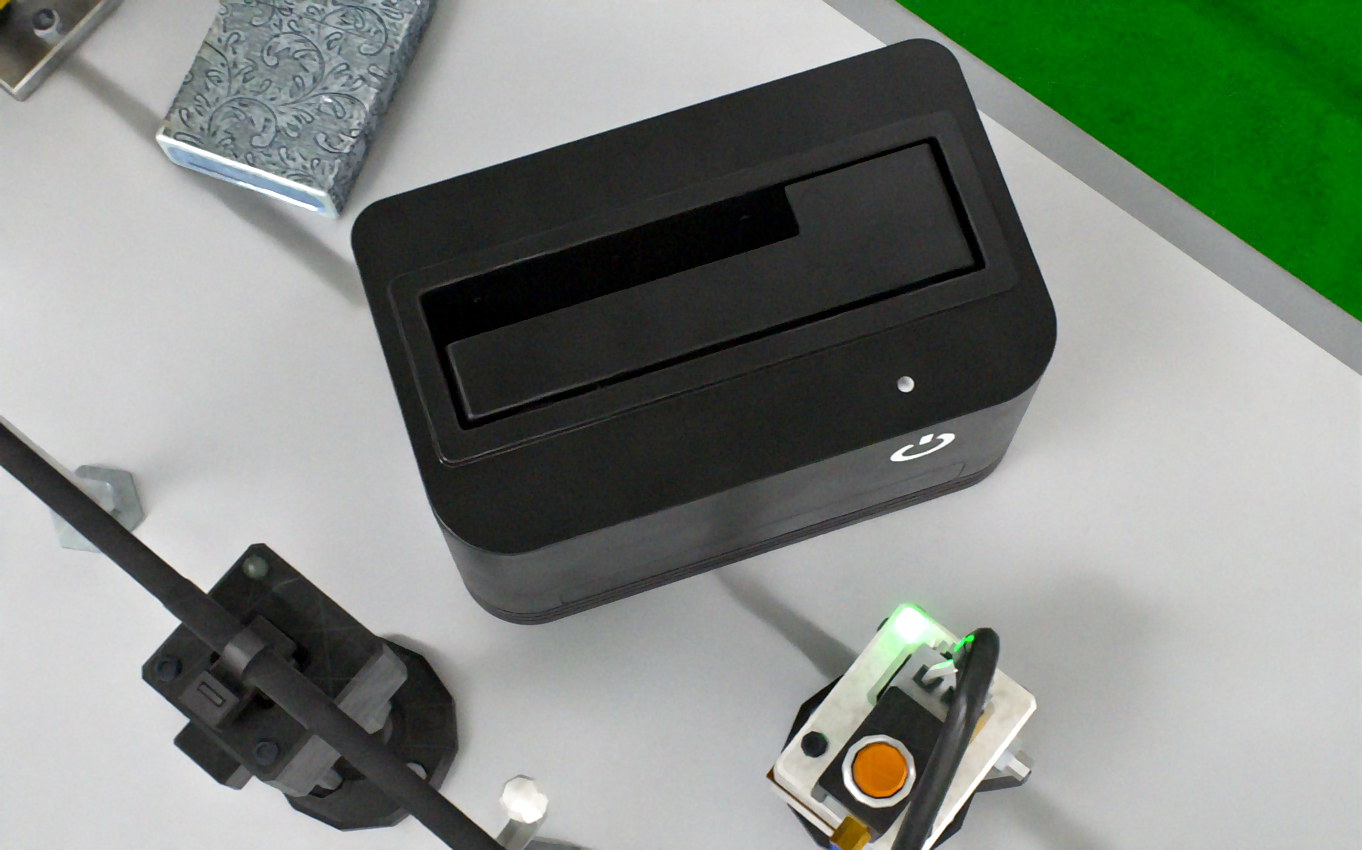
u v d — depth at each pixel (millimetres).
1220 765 399
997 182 362
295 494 420
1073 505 416
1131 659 406
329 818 393
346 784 393
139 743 405
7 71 445
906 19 452
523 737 404
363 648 311
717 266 357
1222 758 400
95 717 407
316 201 434
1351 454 418
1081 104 1431
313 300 434
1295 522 414
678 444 351
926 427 352
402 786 293
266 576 315
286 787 317
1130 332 428
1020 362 354
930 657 333
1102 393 424
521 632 410
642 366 353
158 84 450
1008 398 353
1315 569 411
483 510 348
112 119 448
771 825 398
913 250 358
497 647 410
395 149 444
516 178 362
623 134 364
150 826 400
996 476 419
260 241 438
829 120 365
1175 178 1412
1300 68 1436
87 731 406
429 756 396
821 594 412
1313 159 1414
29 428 426
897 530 415
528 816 275
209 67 435
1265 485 417
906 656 349
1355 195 1405
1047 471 419
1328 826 395
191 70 435
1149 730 402
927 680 328
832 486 373
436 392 351
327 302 433
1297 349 426
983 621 409
